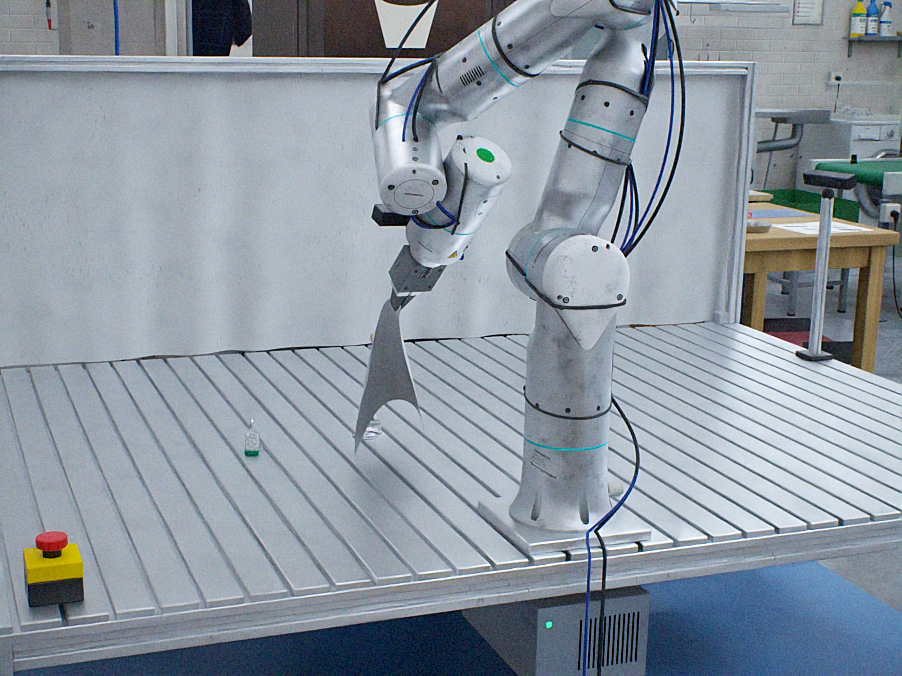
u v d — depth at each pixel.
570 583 1.978
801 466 2.358
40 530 2.032
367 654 2.710
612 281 1.914
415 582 1.874
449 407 2.697
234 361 2.996
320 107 3.027
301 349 3.115
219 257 3.031
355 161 3.078
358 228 3.113
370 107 2.121
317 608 1.841
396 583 1.863
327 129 3.044
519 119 3.200
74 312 2.941
